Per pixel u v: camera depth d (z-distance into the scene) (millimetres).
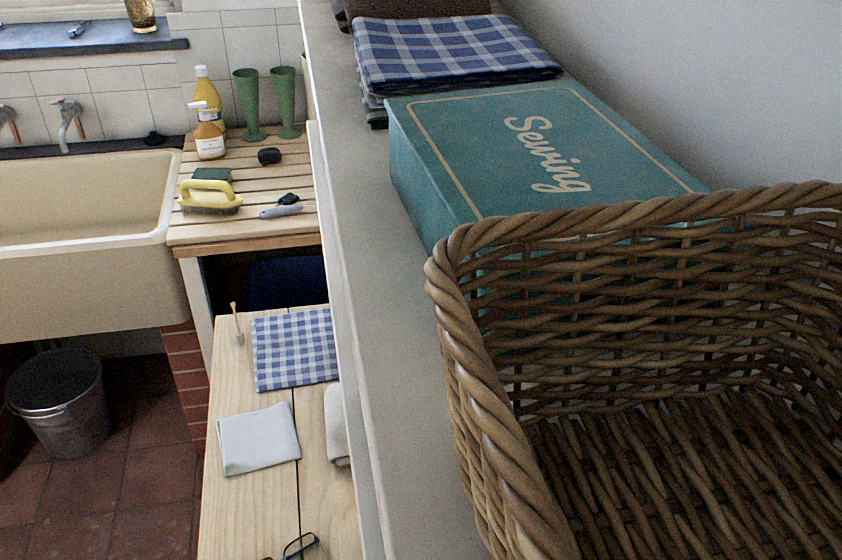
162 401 2434
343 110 600
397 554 267
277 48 2028
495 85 576
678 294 290
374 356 355
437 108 454
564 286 276
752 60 409
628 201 268
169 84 2033
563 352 358
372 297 394
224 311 2240
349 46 733
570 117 443
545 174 383
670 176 382
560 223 259
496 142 414
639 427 310
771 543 265
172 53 1991
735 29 421
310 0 869
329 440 1255
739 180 433
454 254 241
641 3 529
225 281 2368
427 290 230
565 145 411
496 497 201
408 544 270
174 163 1983
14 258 1634
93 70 1971
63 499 2113
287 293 2283
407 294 396
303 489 1206
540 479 167
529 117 443
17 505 2095
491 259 262
